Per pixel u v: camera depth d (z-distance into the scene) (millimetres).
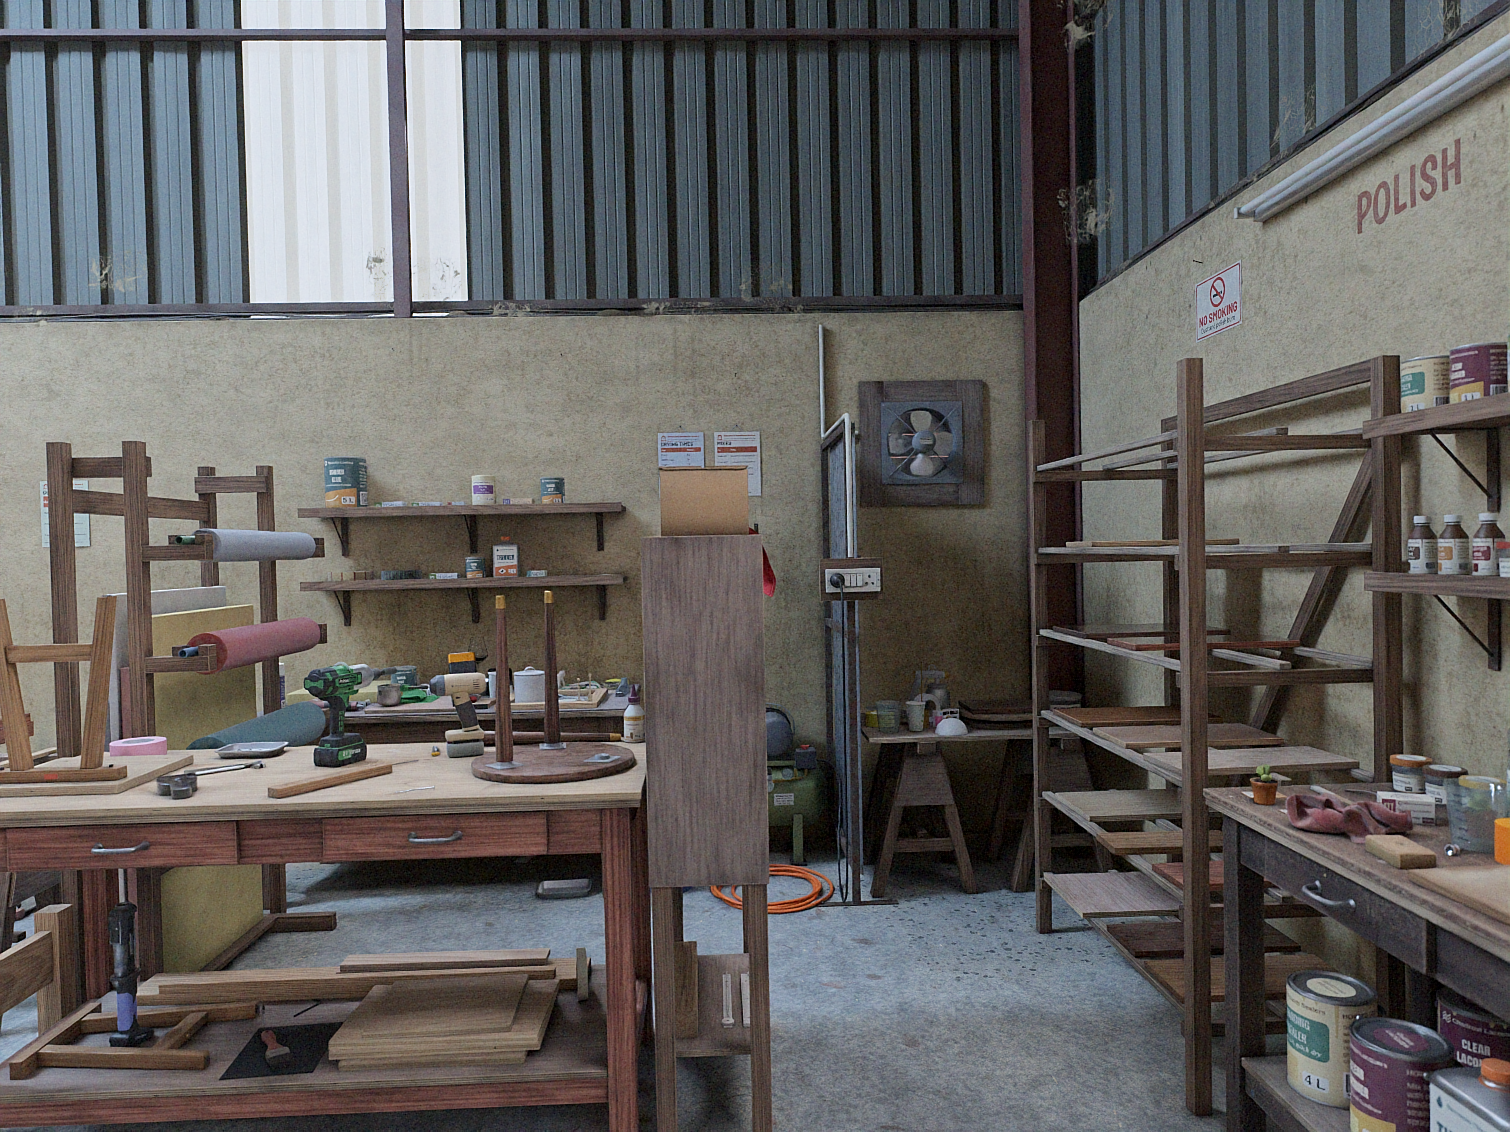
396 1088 2261
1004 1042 2762
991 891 3963
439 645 4609
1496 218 2131
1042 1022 2872
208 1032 2495
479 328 4589
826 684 4635
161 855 2208
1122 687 4154
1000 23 4767
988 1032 2820
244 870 3529
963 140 4763
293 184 4668
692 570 2233
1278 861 2038
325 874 4354
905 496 4671
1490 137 2142
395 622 4599
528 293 4694
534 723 3960
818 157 4737
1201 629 2365
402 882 4225
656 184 4710
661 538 2229
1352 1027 1925
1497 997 1492
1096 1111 2418
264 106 4629
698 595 2235
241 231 4640
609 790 2244
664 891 2247
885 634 4692
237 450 4555
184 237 4625
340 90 4641
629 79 4722
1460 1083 1646
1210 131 3533
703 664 2238
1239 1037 2231
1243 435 2560
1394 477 2377
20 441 4516
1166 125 3900
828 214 4744
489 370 4594
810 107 4732
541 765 2419
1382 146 2455
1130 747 2822
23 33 4573
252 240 4665
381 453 4582
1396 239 2441
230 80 4620
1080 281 4764
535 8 4670
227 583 4565
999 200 4803
